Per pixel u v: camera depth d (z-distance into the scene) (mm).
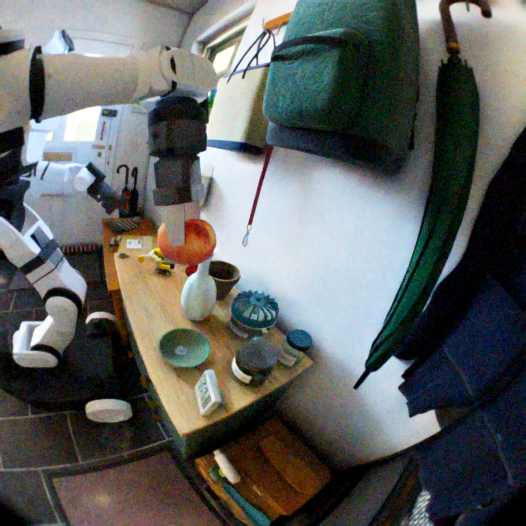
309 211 489
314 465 347
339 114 204
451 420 167
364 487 223
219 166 779
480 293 195
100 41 846
